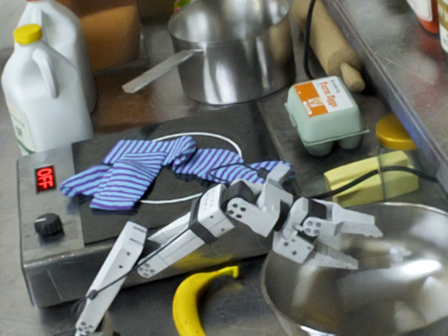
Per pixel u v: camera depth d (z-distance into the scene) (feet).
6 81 6.657
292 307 5.214
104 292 4.718
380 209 5.381
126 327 5.473
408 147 5.366
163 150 6.123
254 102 6.429
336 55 7.032
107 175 5.942
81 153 6.263
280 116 6.921
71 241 5.587
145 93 7.456
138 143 6.228
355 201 5.978
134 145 6.218
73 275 5.557
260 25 7.593
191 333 5.217
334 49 7.048
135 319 5.512
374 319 5.222
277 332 5.265
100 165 6.008
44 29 7.018
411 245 5.378
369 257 5.428
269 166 5.818
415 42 4.213
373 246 5.431
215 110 6.425
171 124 6.372
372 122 6.688
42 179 6.111
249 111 6.352
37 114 6.582
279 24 7.038
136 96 7.441
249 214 4.484
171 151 6.084
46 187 6.035
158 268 4.640
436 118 3.743
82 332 4.826
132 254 4.617
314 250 4.606
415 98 3.873
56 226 5.640
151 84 7.549
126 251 4.613
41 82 6.611
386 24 4.375
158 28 8.270
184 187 5.805
